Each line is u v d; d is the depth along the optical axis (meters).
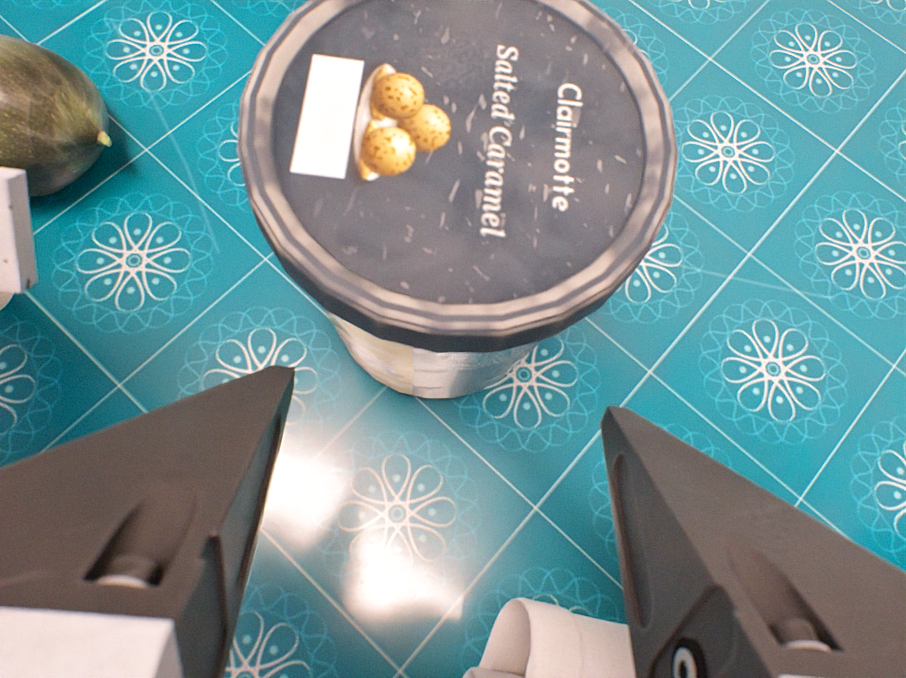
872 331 0.256
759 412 0.242
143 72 0.269
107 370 0.230
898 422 0.245
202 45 0.275
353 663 0.207
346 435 0.228
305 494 0.221
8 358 0.228
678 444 0.120
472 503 0.224
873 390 0.248
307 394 0.232
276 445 0.118
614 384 0.241
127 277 0.241
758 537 0.095
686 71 0.289
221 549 0.082
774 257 0.263
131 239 0.245
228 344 0.236
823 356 0.251
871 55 0.299
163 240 0.246
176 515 0.083
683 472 0.110
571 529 0.224
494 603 0.215
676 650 0.091
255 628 0.208
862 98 0.291
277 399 0.113
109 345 0.232
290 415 0.229
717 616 0.084
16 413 0.223
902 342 0.255
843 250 0.266
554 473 0.230
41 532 0.075
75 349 0.231
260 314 0.240
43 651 0.060
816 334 0.254
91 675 0.059
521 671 0.172
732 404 0.242
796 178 0.276
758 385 0.245
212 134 0.262
